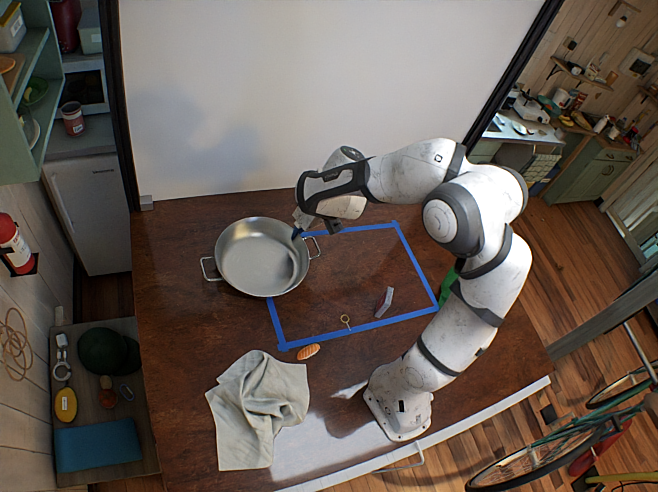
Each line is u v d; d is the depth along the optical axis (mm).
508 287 574
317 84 1043
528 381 1151
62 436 971
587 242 3157
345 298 1172
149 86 862
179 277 1068
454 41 1044
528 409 2011
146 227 1133
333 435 920
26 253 932
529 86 2462
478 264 590
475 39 1055
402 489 1606
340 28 909
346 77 1053
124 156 972
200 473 783
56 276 1417
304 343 1052
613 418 1209
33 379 981
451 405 1044
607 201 3475
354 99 1133
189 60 846
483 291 594
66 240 1639
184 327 987
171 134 1011
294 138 1190
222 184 1251
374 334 1123
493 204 550
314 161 1310
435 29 989
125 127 889
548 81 2465
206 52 846
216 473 793
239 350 992
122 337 1258
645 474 1461
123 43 739
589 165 2816
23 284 1043
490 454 1799
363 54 1001
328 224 1051
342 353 1063
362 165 727
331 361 1041
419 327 1176
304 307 1118
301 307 1116
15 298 962
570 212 3356
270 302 1099
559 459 1135
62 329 1199
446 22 976
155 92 883
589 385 2215
